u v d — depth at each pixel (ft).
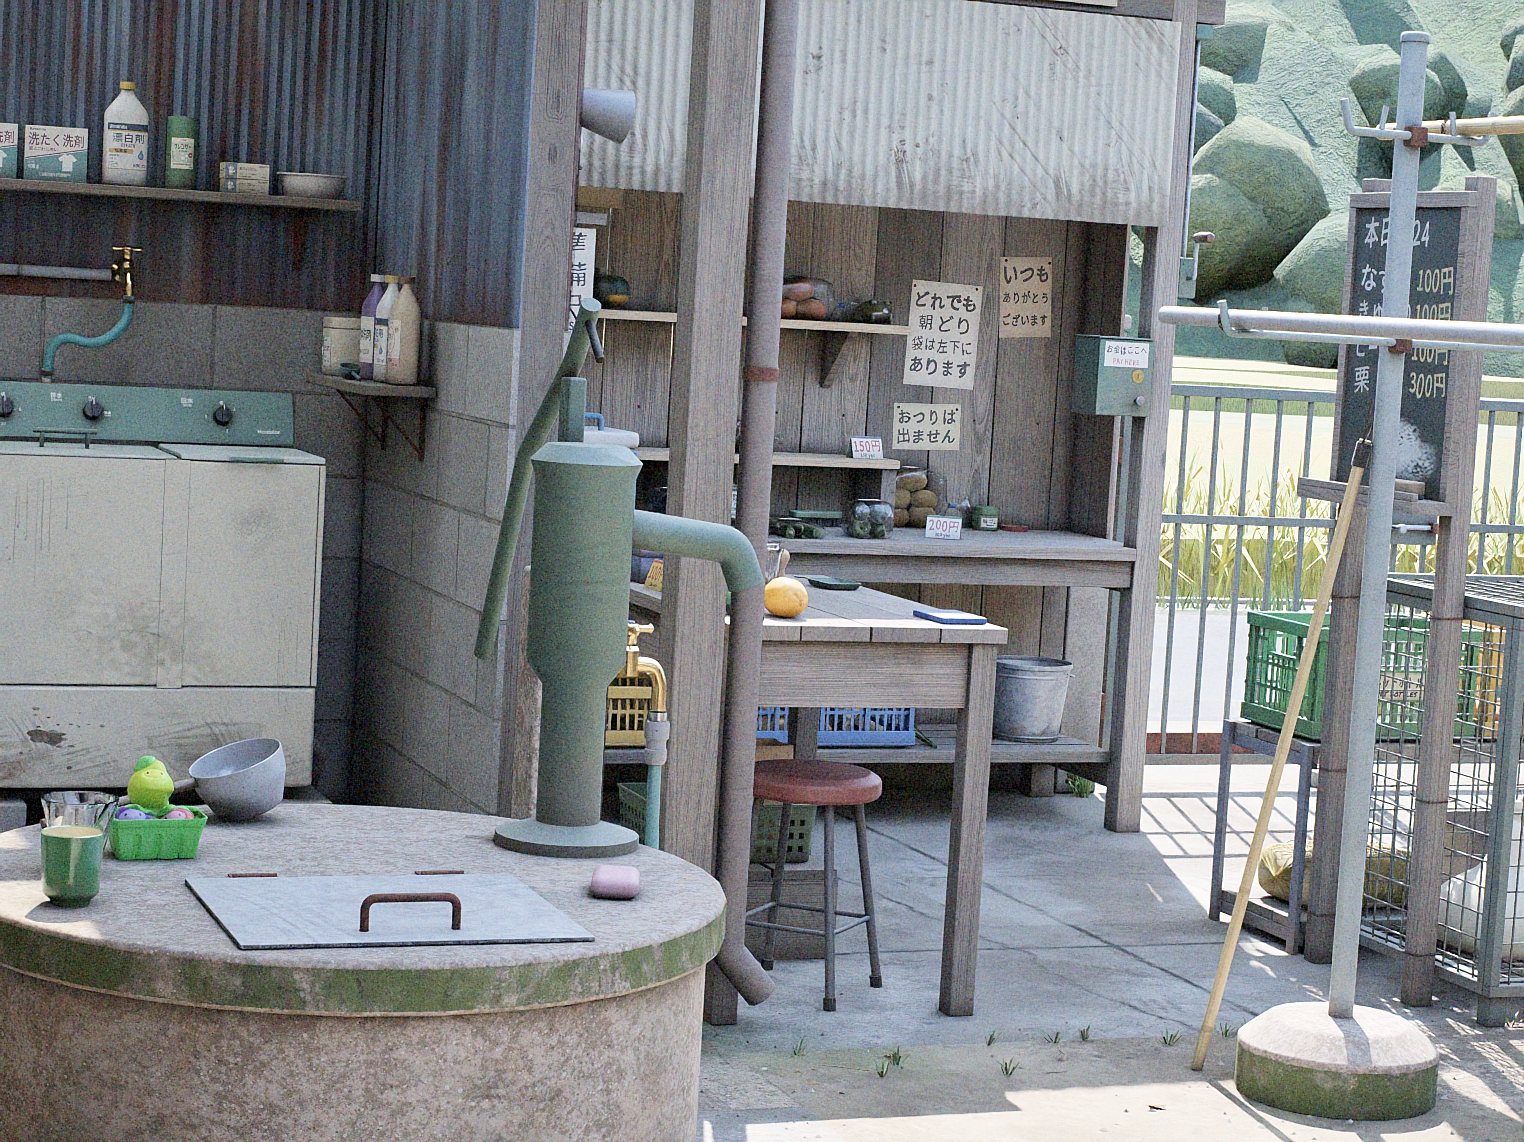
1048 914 20.921
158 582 21.298
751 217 24.410
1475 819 20.309
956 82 22.995
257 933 10.057
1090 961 19.484
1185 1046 17.347
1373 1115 15.929
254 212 22.995
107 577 21.164
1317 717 20.024
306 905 10.546
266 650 21.632
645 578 18.962
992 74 23.103
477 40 20.630
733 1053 16.594
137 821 11.211
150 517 21.228
